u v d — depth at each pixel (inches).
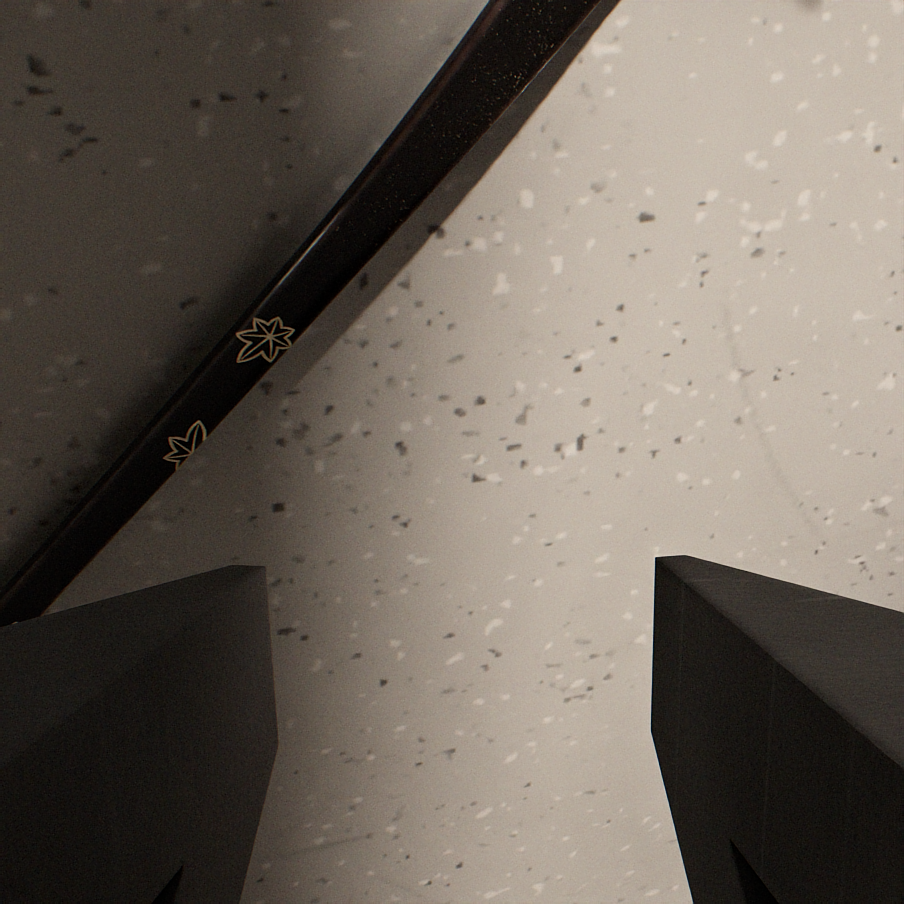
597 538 8.94
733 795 3.21
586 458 8.57
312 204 7.14
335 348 7.62
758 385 8.69
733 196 7.90
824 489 9.34
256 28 6.58
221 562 8.13
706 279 8.14
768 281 8.29
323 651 8.73
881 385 9.01
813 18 7.47
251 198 7.02
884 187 8.19
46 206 6.72
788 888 2.87
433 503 8.38
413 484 8.26
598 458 8.60
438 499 8.38
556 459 8.50
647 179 7.67
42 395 7.23
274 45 6.65
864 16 7.56
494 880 10.41
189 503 7.85
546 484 8.58
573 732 9.83
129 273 7.03
